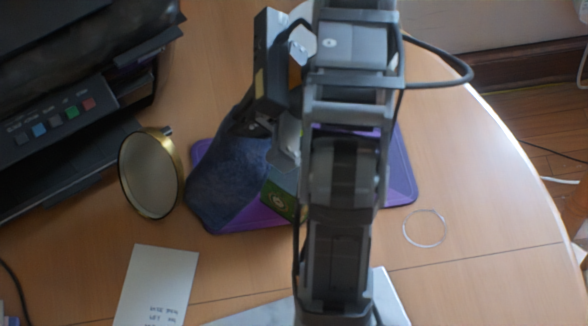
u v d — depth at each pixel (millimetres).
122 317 1369
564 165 2391
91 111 1366
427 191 1474
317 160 1048
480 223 1449
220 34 1613
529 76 2480
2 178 1443
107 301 1382
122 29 1354
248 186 1390
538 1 2308
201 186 1412
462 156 1504
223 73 1575
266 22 1241
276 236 1435
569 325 1372
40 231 1434
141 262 1411
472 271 1411
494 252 1426
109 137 1480
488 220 1451
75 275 1401
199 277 1401
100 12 1364
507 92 2484
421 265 1414
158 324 1365
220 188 1402
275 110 1204
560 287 1400
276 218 1446
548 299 1391
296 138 1261
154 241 1428
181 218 1447
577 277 1409
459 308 1383
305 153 1055
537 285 1401
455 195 1471
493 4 2288
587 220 2318
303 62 1331
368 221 1058
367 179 1042
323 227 1108
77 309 1375
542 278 1407
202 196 1429
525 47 2412
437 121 1535
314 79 1051
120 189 1470
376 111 1028
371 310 1178
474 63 2407
